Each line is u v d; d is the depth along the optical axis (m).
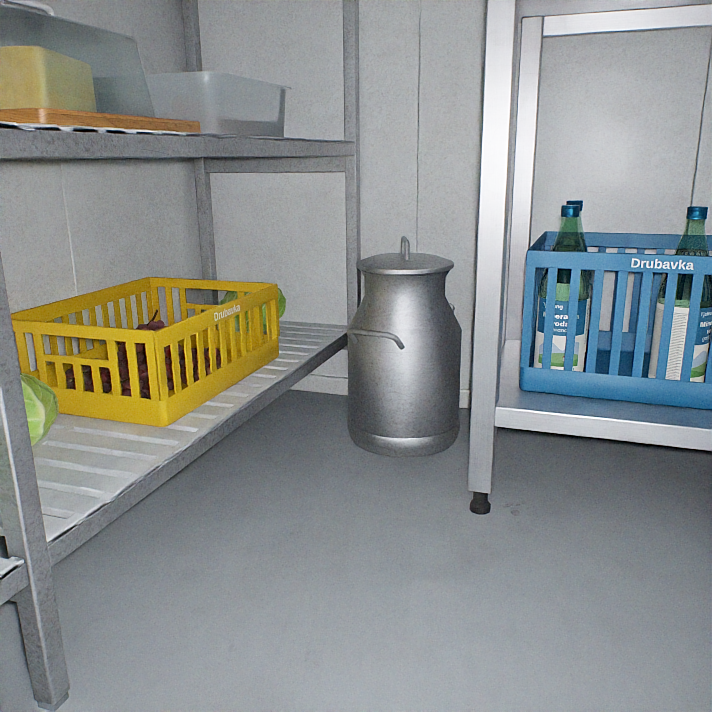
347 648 0.834
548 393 1.132
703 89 1.299
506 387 1.169
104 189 1.381
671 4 1.201
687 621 0.876
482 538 1.071
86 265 1.350
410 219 1.554
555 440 1.436
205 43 1.601
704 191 1.345
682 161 1.343
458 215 1.516
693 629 0.861
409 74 1.468
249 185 1.663
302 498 1.203
